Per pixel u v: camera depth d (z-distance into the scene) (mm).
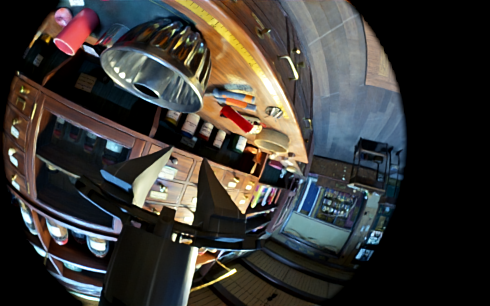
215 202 80
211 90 358
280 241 2591
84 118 252
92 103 396
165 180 445
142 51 99
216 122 659
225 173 630
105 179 73
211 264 774
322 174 2261
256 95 287
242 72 228
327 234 1654
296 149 516
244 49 165
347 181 1585
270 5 246
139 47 102
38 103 119
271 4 253
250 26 175
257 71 204
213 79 296
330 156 2140
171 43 117
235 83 277
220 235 68
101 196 72
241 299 706
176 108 298
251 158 971
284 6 352
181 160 473
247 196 771
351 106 689
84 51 244
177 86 305
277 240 2672
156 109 456
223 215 73
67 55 231
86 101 375
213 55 209
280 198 1612
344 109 815
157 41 111
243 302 637
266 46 214
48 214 137
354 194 1283
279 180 1745
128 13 115
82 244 311
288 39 334
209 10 108
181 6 107
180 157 469
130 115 540
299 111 404
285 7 356
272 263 1645
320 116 1259
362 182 687
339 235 1303
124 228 55
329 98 883
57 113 185
